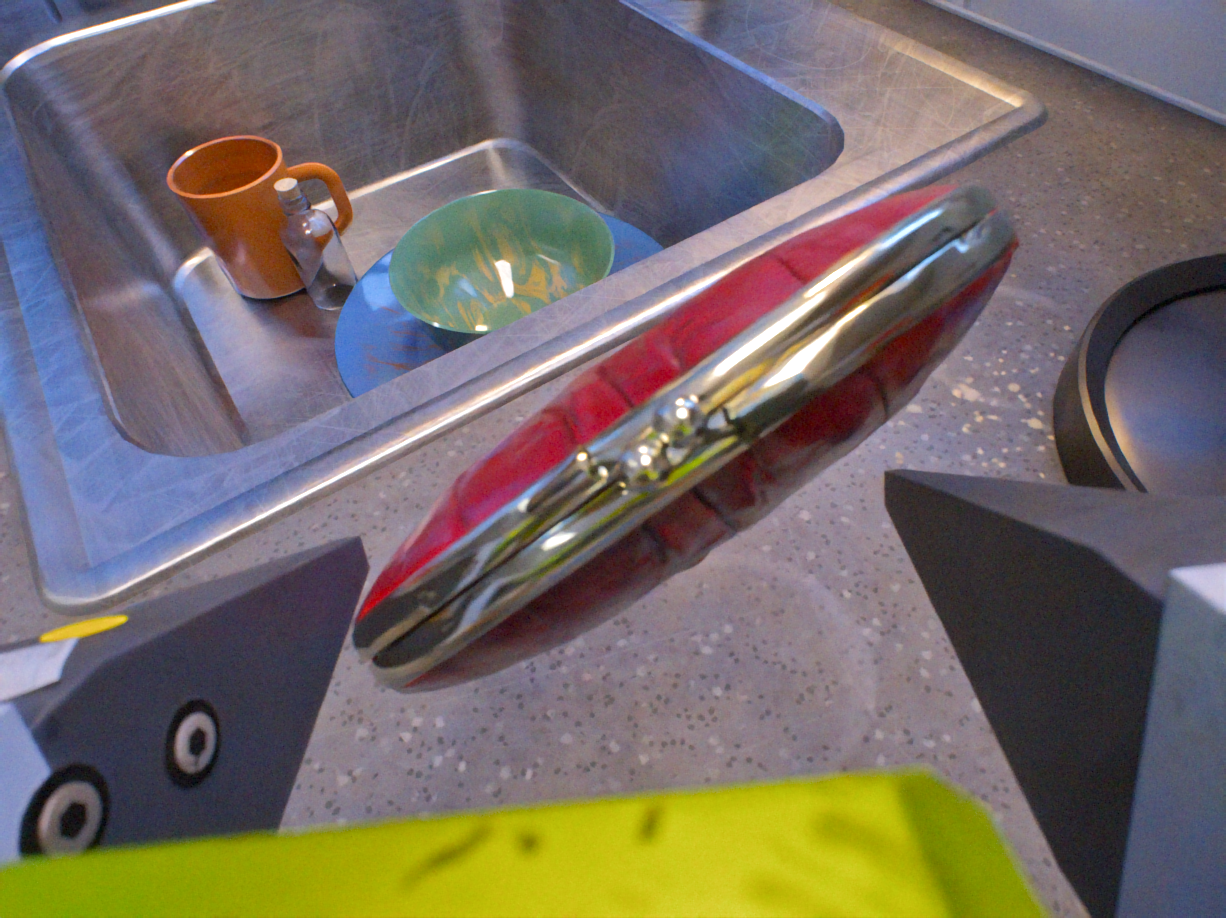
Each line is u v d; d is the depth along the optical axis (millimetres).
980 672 83
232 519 252
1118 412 248
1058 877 181
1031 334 293
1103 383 255
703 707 210
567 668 219
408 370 513
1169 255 318
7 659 66
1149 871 56
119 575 241
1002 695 78
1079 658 62
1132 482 223
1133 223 332
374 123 648
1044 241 327
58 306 327
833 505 249
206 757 73
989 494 83
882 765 199
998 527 74
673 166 533
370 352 515
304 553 105
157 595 240
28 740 55
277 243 556
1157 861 55
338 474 262
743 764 200
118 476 268
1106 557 56
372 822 196
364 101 633
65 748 57
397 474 265
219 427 460
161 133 564
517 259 553
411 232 503
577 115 614
